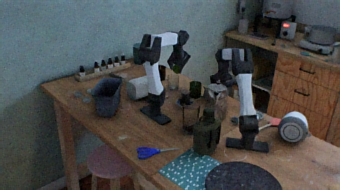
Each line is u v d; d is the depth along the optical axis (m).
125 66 2.330
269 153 1.523
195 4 2.795
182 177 1.362
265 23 3.522
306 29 3.049
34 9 1.908
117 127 1.675
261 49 3.664
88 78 2.156
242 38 3.064
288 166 1.445
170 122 1.732
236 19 3.268
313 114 2.780
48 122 2.247
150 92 1.715
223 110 1.740
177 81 2.178
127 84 1.941
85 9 2.125
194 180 1.348
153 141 1.578
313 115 2.783
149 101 1.754
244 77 1.539
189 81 2.184
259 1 3.424
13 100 2.023
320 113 2.730
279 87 2.952
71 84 2.091
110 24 2.295
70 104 1.867
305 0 3.157
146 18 2.491
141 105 1.882
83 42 2.203
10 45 1.891
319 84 2.662
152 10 2.502
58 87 2.049
